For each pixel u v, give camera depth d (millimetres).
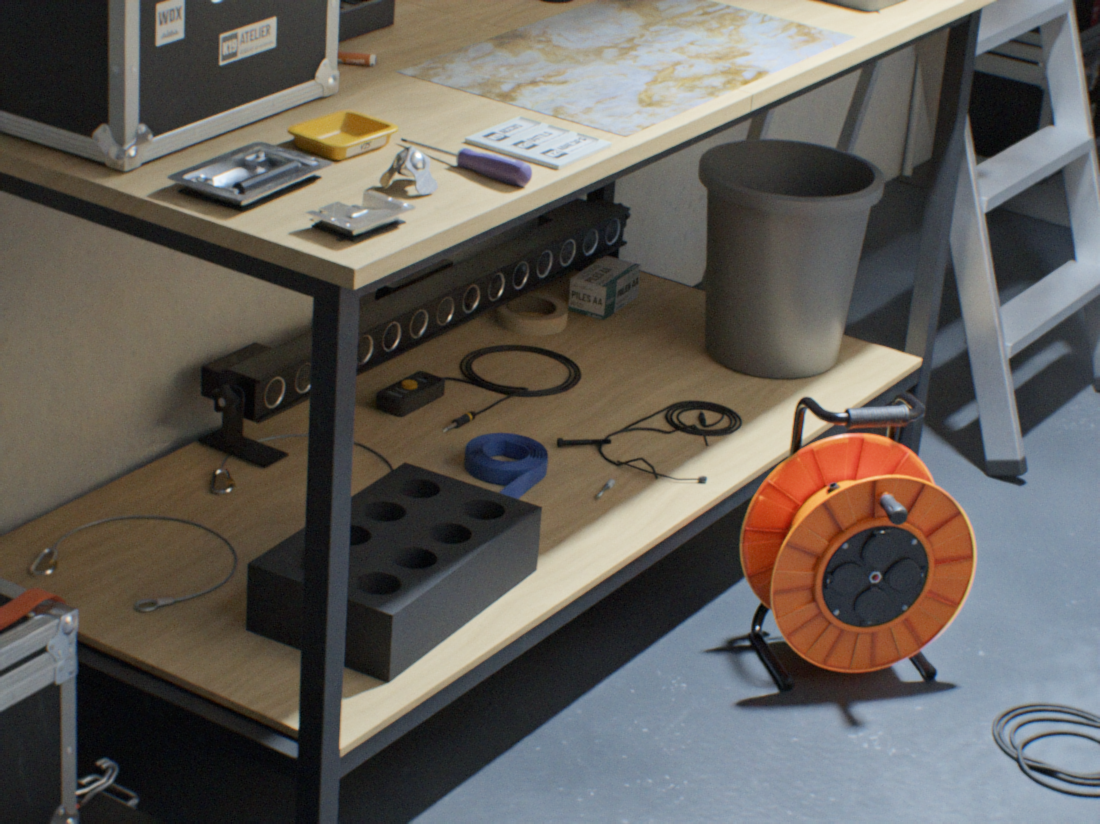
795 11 3530
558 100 3094
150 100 2762
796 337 3864
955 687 3504
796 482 3477
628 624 3597
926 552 3426
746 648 3559
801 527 3363
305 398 3570
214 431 3580
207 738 2953
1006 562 3850
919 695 3477
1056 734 3411
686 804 3196
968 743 3375
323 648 2795
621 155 2948
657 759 3285
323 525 2738
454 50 3249
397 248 2620
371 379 3795
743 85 3202
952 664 3560
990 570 3823
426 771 3222
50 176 2765
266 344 3696
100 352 3389
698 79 3211
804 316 3850
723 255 3852
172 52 2771
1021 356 4575
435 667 3058
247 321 3642
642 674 3475
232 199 2687
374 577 3073
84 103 2758
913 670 3537
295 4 2937
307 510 2745
